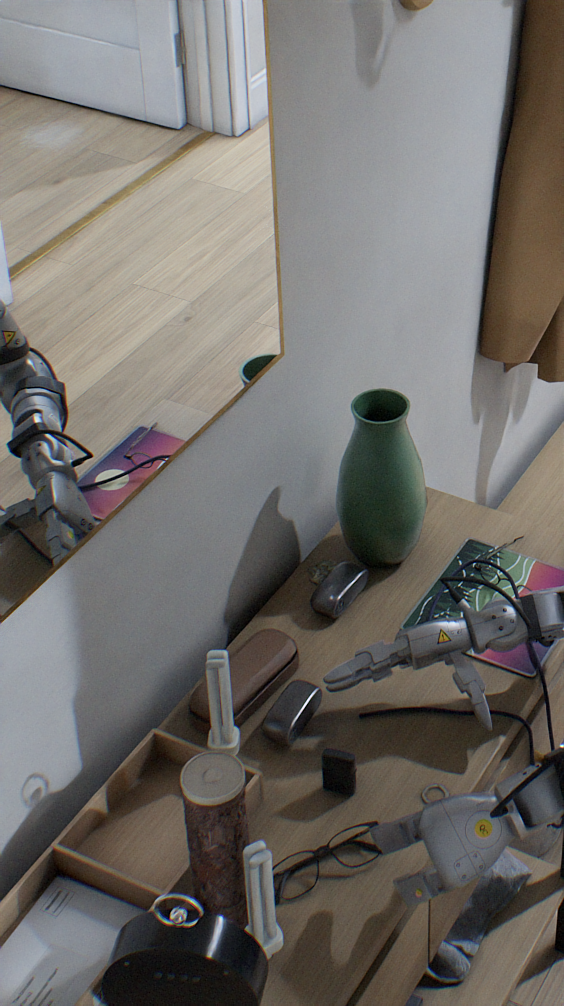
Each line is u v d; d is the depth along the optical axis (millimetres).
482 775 1944
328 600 2121
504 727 2003
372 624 2135
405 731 1990
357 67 2048
